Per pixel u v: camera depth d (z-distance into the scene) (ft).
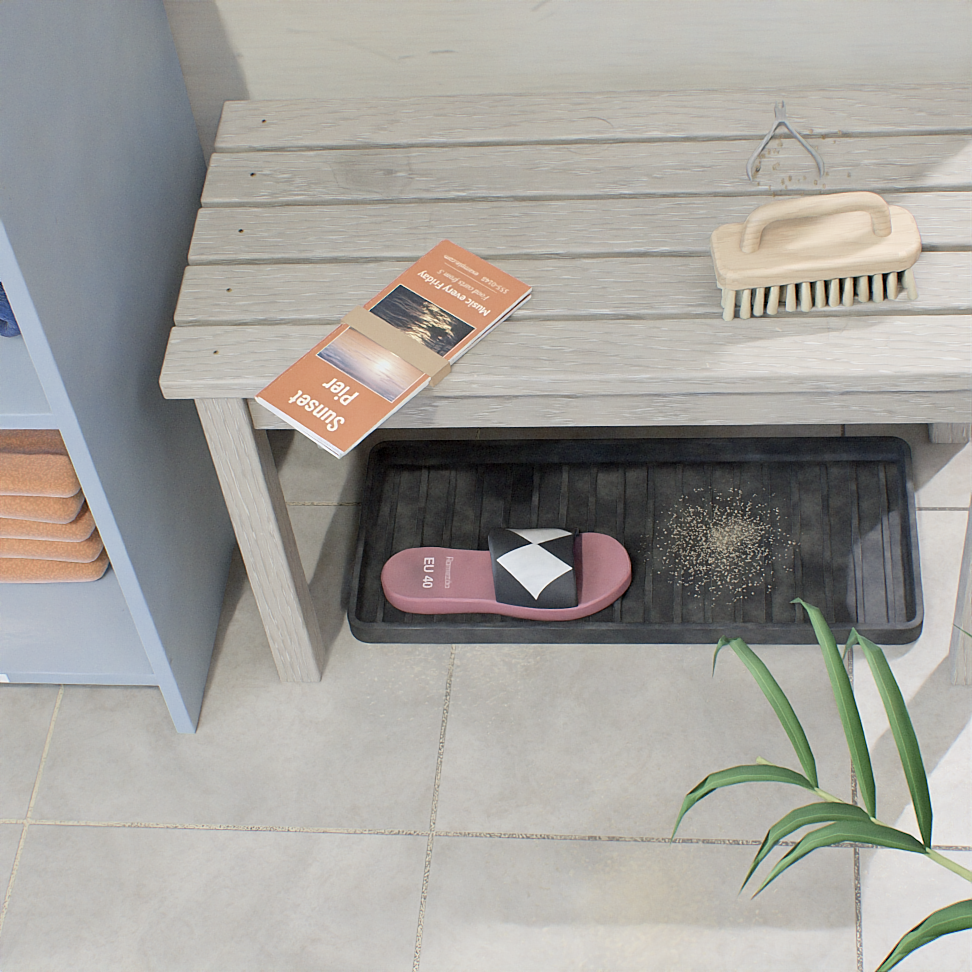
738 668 6.634
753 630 6.610
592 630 6.669
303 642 6.565
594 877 6.198
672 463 7.175
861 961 5.946
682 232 5.787
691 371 5.446
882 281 5.594
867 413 5.582
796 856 2.026
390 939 6.127
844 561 6.837
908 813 6.241
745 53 6.273
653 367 5.468
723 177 5.917
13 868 6.401
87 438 5.548
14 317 5.551
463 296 5.644
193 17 6.342
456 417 5.707
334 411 5.414
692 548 6.929
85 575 6.620
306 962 6.104
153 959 6.156
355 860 6.310
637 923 6.088
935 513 6.964
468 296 5.642
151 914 6.254
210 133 6.709
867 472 7.071
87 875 6.361
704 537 6.941
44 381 5.346
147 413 6.101
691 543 6.943
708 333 5.529
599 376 5.469
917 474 7.079
